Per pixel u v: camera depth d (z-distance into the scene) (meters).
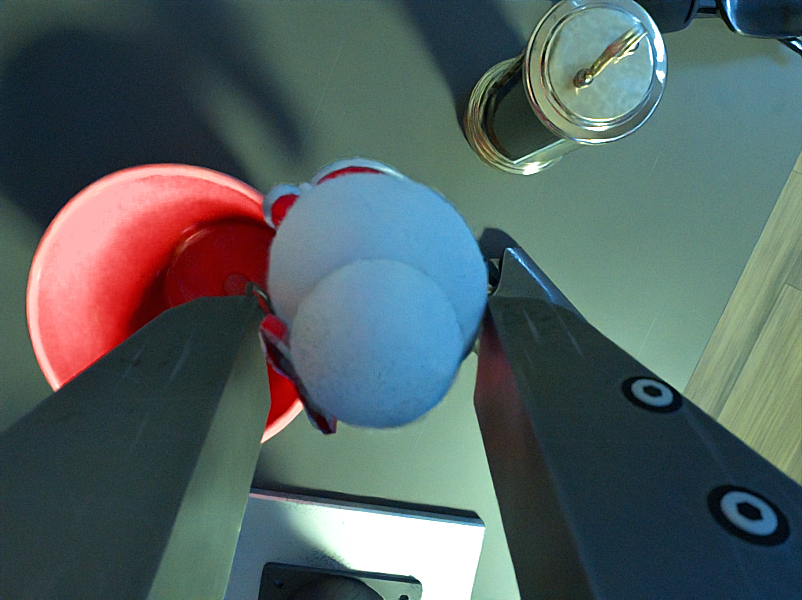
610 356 0.086
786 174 0.304
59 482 0.061
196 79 0.274
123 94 0.272
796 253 1.263
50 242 0.189
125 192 0.196
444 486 0.314
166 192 0.209
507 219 0.296
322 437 0.304
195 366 0.080
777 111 0.299
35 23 0.265
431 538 0.308
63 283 0.202
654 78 0.193
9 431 0.068
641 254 0.304
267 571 0.299
